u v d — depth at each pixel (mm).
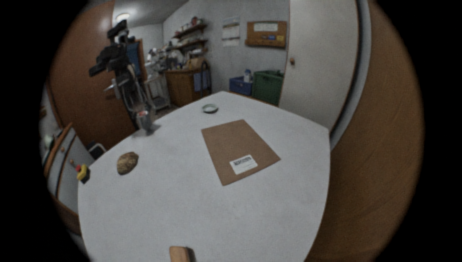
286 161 343
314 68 522
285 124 520
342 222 150
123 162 262
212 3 953
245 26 1005
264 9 731
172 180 281
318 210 192
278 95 897
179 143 408
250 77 1301
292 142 416
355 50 248
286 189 263
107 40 297
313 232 146
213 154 367
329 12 209
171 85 2081
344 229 119
